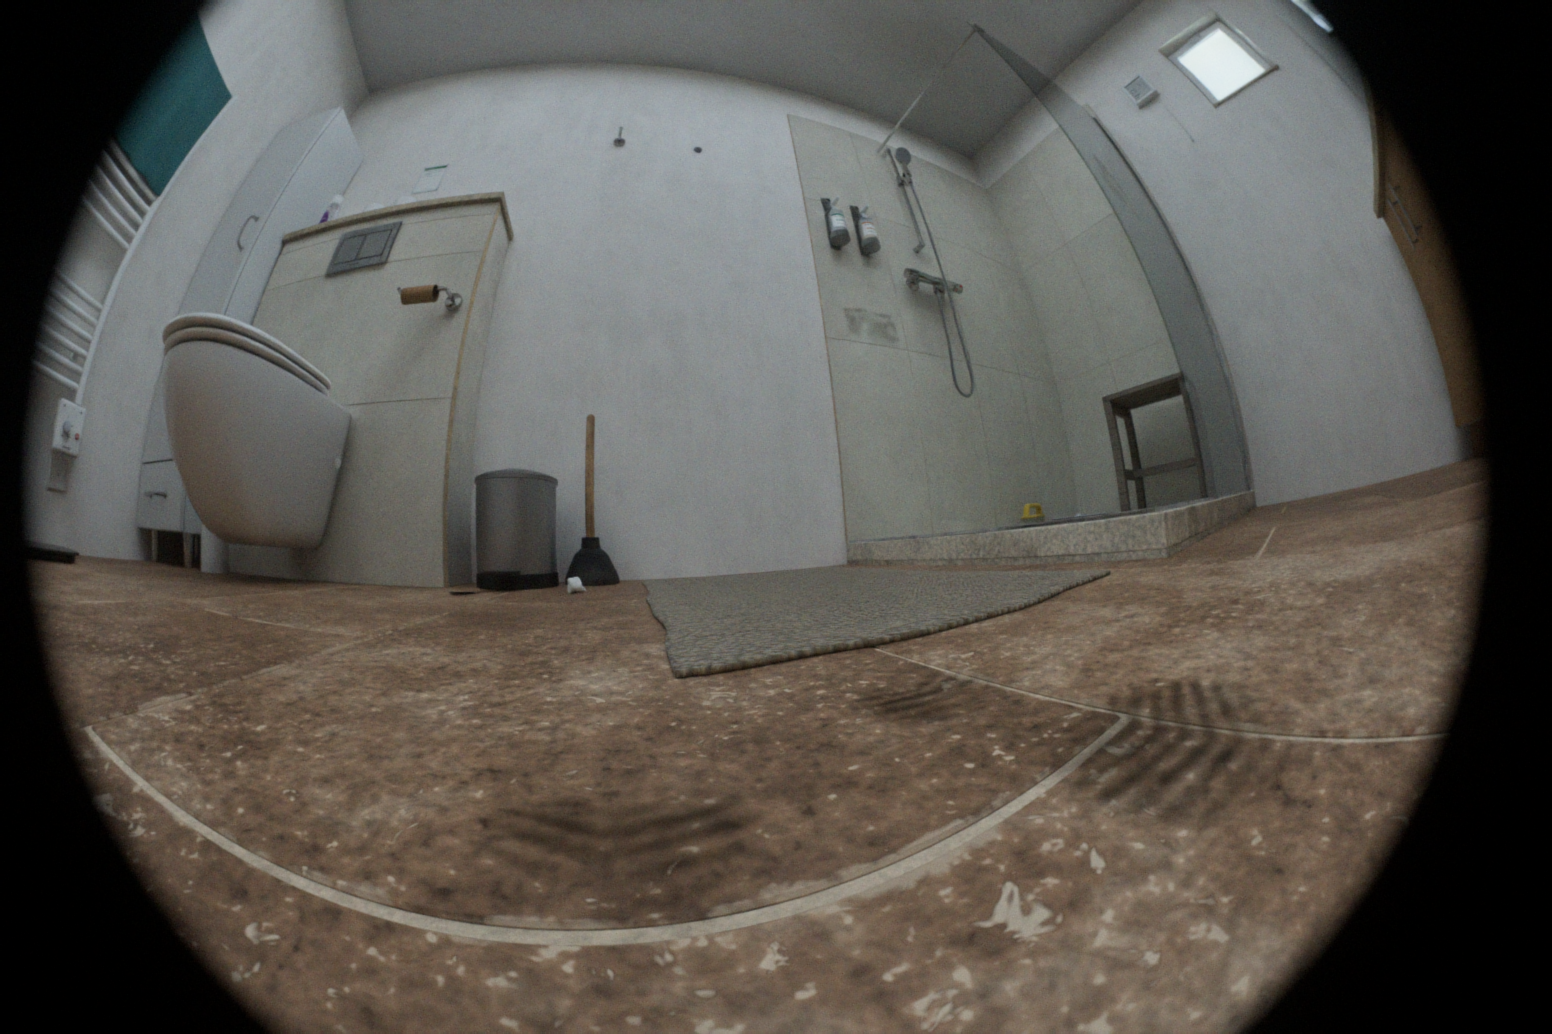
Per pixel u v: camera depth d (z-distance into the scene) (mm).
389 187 963
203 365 246
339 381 722
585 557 931
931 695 168
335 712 109
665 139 1353
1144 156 976
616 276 1204
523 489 830
